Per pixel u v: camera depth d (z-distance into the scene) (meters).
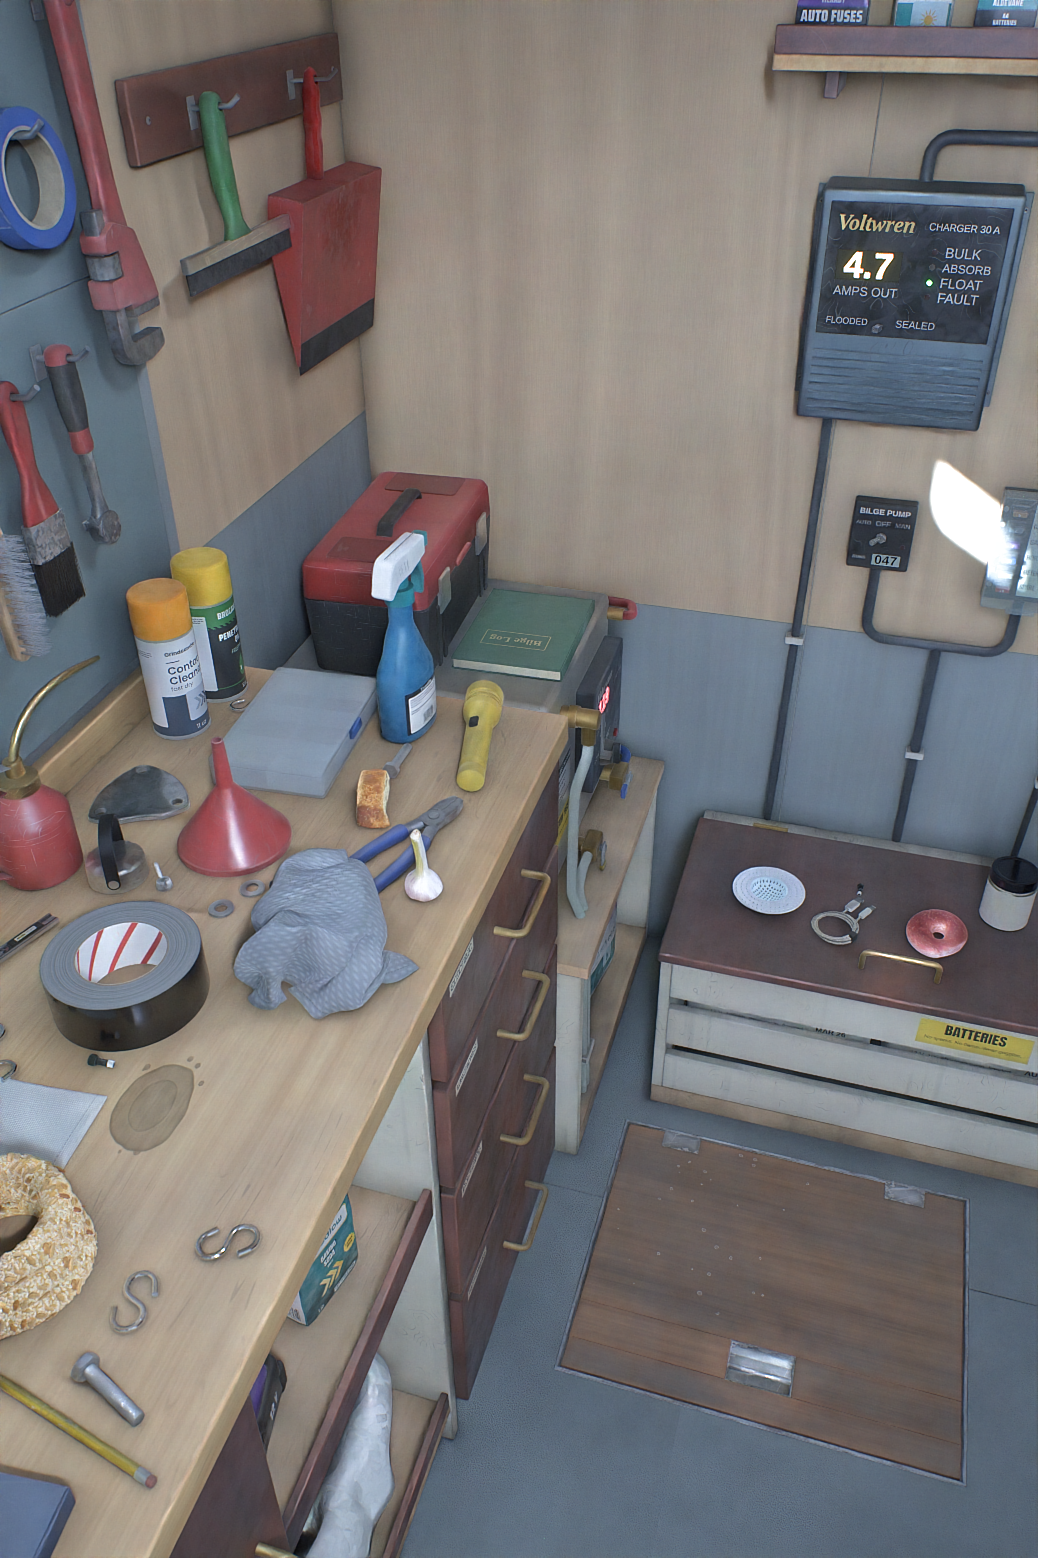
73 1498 0.743
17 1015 1.074
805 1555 1.524
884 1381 1.699
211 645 1.444
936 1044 1.844
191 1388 0.804
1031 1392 1.686
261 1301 0.853
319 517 1.879
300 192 1.547
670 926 1.938
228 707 1.480
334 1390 1.181
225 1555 0.868
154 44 1.306
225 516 1.607
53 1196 0.845
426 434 1.970
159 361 1.408
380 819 1.278
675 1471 1.606
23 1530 0.718
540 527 2.003
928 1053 2.010
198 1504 0.807
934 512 1.803
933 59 1.379
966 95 1.507
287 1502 1.099
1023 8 1.352
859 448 1.783
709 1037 1.975
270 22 1.518
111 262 1.195
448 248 1.794
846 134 1.567
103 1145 0.961
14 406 1.120
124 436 1.344
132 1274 0.865
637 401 1.839
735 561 1.937
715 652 2.038
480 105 1.674
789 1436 1.642
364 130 1.736
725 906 1.975
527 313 1.814
